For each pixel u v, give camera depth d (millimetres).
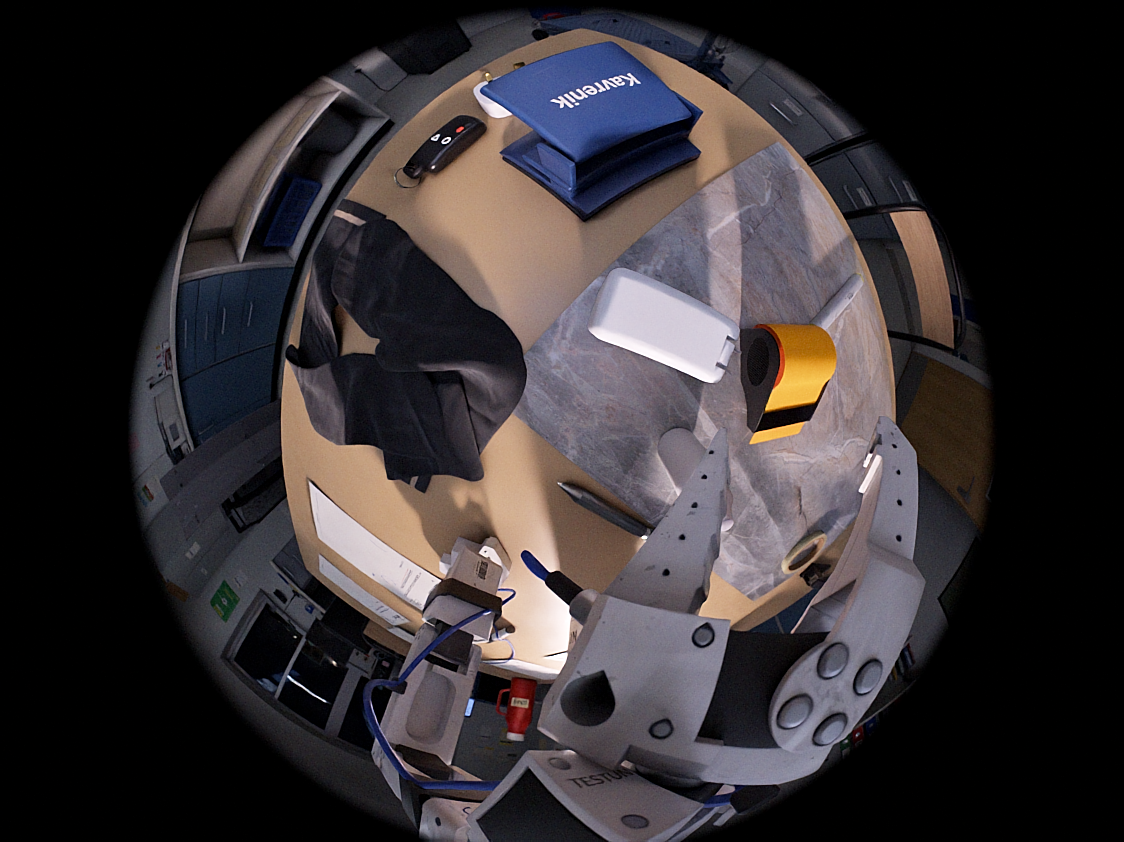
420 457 203
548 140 64
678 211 111
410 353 144
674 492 206
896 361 592
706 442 183
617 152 79
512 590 246
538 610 322
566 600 64
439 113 64
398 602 401
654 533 60
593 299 146
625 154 79
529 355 164
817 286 111
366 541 294
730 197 97
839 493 200
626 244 128
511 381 165
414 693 84
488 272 141
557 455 198
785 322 133
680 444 154
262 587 904
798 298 121
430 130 75
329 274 127
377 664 1212
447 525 247
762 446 180
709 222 111
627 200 113
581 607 58
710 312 86
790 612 876
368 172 88
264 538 1259
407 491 231
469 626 151
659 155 84
